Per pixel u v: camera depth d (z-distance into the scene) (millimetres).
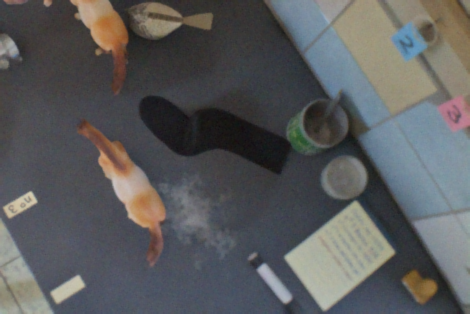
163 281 1115
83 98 1195
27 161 1166
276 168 1161
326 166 1148
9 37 1203
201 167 1165
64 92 1198
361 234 1128
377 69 990
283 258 1125
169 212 1145
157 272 1119
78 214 1143
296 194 1153
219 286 1113
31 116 1186
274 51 1220
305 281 1108
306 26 1133
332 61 1110
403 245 1130
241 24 1233
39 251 1127
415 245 1130
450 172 936
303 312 1087
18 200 1148
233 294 1110
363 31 974
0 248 1978
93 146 1173
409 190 1076
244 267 1121
